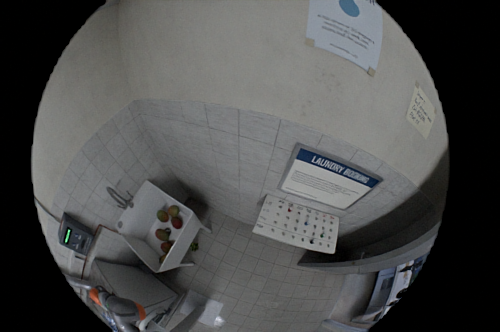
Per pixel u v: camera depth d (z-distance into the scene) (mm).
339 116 300
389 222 431
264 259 1270
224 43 277
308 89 295
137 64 413
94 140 441
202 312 689
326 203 591
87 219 394
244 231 1510
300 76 278
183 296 863
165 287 823
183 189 1635
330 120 325
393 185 295
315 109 327
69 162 263
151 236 924
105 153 551
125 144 705
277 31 205
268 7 152
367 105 223
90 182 448
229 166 736
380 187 353
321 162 432
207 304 847
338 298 683
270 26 199
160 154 1099
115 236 660
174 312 673
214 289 1007
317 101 307
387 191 334
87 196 419
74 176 308
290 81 302
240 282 1083
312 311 666
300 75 276
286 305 821
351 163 364
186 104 517
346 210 573
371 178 347
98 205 516
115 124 574
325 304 688
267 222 662
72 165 288
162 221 972
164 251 779
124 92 548
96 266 286
